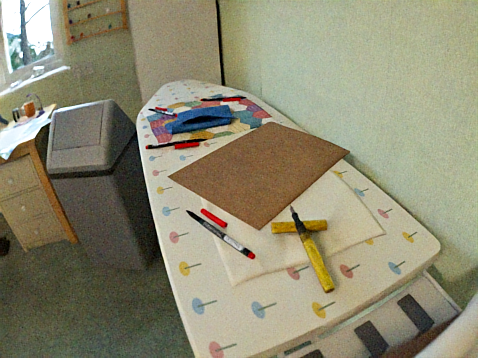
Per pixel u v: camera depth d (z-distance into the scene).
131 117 1.995
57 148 1.035
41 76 1.527
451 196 0.372
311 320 0.277
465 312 0.135
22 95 1.511
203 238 0.385
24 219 1.357
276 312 0.289
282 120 0.690
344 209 0.417
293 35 0.670
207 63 1.194
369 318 0.289
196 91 0.922
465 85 0.294
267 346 0.255
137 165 1.333
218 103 0.806
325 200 0.437
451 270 0.388
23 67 1.525
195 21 1.067
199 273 0.337
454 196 0.366
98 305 1.207
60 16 1.360
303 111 0.744
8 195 1.241
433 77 0.346
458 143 0.338
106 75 1.750
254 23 0.844
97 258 1.351
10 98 1.468
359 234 0.373
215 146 0.595
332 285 0.296
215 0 1.043
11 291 1.186
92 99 1.794
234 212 0.422
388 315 0.288
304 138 0.606
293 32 0.665
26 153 1.170
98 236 1.252
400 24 0.365
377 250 0.348
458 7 0.247
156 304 1.238
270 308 0.293
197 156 0.565
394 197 0.508
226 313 0.290
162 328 1.132
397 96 0.433
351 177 0.485
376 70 0.459
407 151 0.448
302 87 0.713
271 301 0.301
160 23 1.016
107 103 1.047
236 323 0.279
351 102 0.556
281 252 0.357
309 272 0.330
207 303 0.301
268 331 0.270
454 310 0.269
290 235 0.381
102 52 1.649
